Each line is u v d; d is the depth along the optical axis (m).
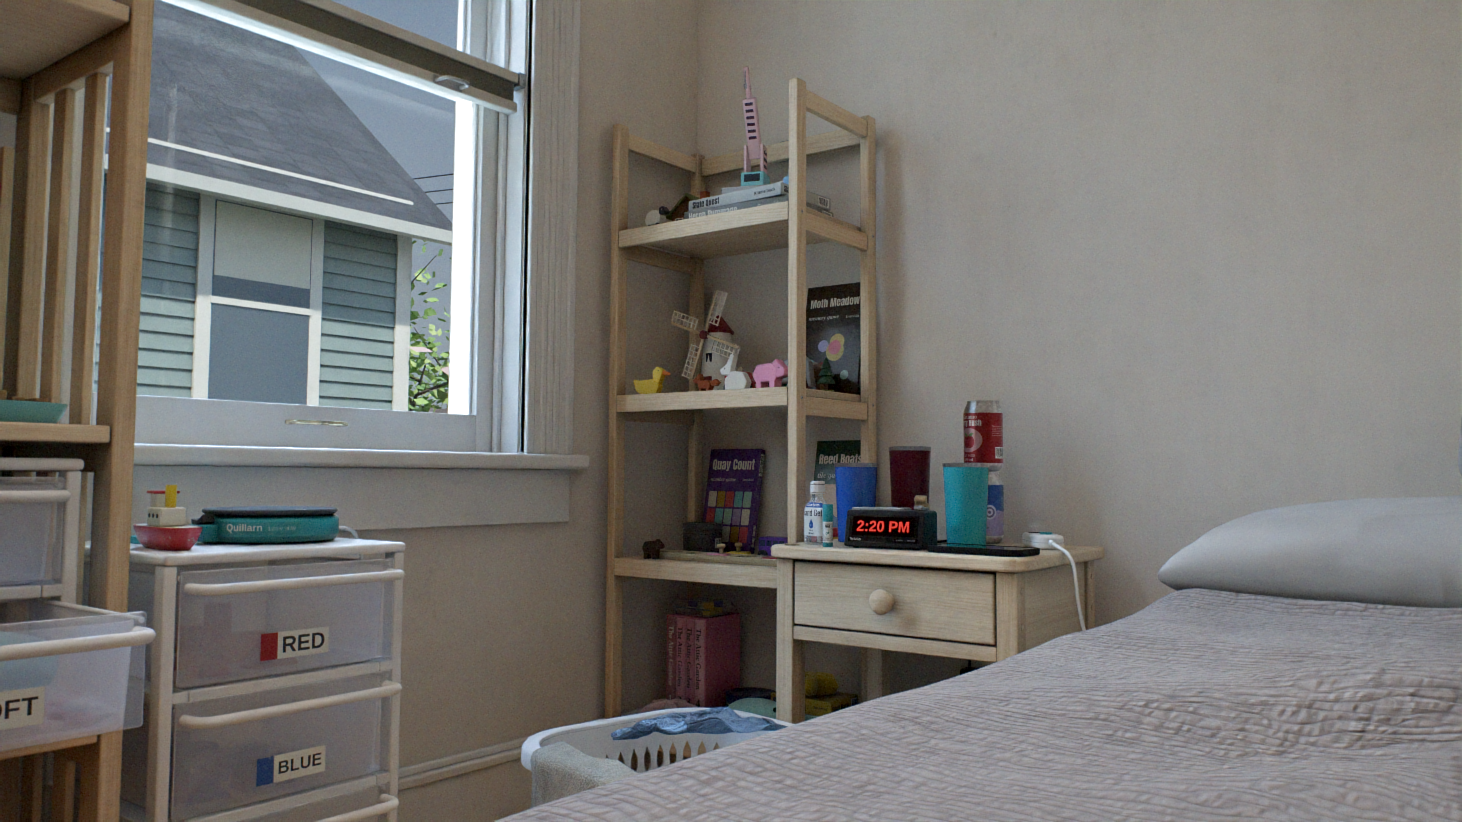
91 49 1.189
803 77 2.288
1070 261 1.915
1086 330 1.890
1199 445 1.766
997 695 0.792
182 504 1.489
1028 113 1.978
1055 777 0.602
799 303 1.897
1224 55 1.776
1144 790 0.567
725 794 0.563
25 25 1.134
